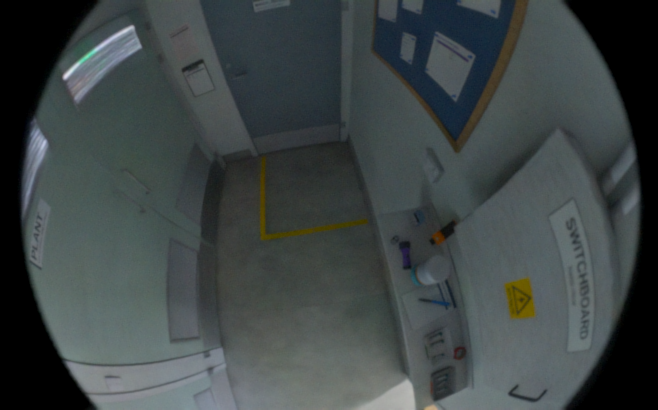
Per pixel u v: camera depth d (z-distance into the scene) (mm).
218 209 1778
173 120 1068
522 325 174
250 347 1197
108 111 416
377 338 1234
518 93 213
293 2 774
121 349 296
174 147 1108
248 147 1963
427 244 648
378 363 1131
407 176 875
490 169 368
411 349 480
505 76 226
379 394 987
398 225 688
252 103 1495
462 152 465
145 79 653
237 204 1812
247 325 1288
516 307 202
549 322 113
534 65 137
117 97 456
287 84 1408
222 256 1564
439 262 475
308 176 1937
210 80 1155
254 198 1838
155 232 852
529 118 209
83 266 264
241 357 1146
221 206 1807
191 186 1351
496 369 198
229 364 1101
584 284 63
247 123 1679
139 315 531
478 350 380
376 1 556
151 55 621
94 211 390
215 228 1656
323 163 2010
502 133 299
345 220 1707
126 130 596
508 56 183
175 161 1126
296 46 1111
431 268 468
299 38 1053
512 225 232
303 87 1466
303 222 1708
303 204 1791
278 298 1404
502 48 183
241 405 896
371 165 1441
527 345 143
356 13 860
